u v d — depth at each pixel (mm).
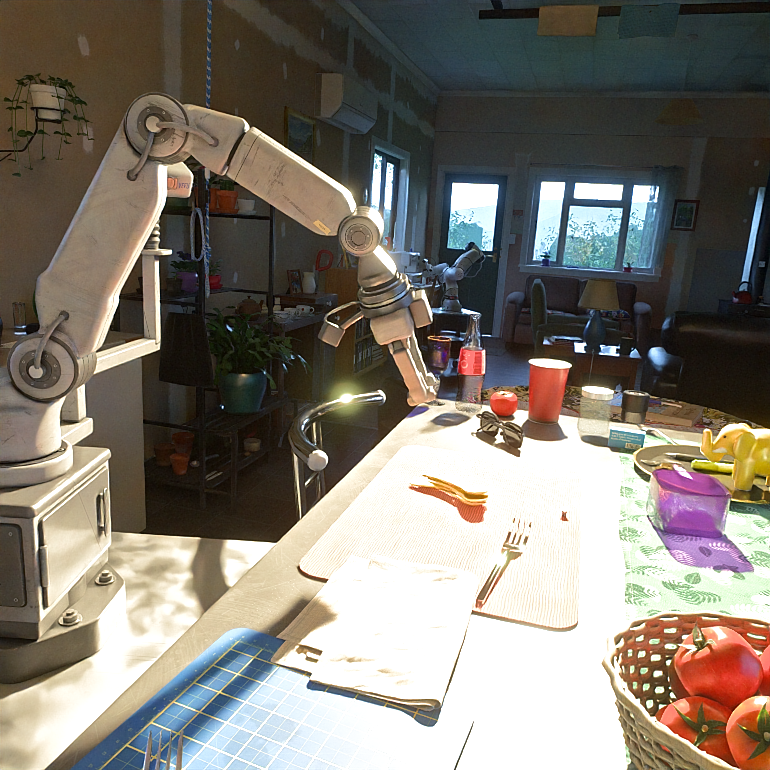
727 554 848
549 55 6151
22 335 2286
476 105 7955
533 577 757
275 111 4162
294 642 610
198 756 478
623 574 782
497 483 1034
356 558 765
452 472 1069
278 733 504
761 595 753
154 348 1232
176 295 2964
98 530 885
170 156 720
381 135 6214
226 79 3585
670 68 6347
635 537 880
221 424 3002
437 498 962
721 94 7183
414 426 1313
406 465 1087
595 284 4359
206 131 721
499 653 621
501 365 6674
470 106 7977
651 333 7455
